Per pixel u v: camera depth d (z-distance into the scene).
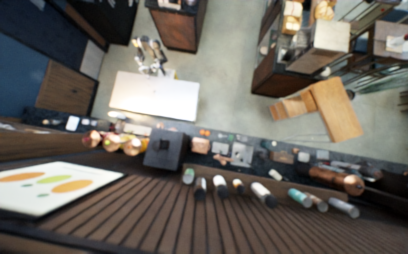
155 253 0.355
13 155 0.762
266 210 0.729
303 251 0.466
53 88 1.793
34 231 0.354
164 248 0.375
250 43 2.573
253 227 0.549
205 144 1.329
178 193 0.745
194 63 2.540
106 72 2.532
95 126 1.503
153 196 0.649
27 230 0.353
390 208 1.184
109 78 2.520
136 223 0.458
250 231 0.519
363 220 0.828
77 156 1.067
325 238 0.565
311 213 0.790
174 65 2.538
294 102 1.971
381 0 1.872
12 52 1.376
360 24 2.392
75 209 0.464
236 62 2.537
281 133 2.401
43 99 1.706
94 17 1.962
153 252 0.357
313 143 2.381
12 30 1.383
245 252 0.413
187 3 1.640
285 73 1.577
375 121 2.413
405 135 2.385
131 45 2.583
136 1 2.517
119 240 0.374
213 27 2.610
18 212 0.389
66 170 0.739
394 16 1.774
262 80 1.904
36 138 0.854
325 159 1.473
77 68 2.113
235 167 1.470
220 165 1.473
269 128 2.411
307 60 1.333
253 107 2.450
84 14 1.939
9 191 0.480
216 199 0.743
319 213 0.811
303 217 0.720
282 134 2.399
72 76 2.008
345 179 0.965
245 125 2.419
